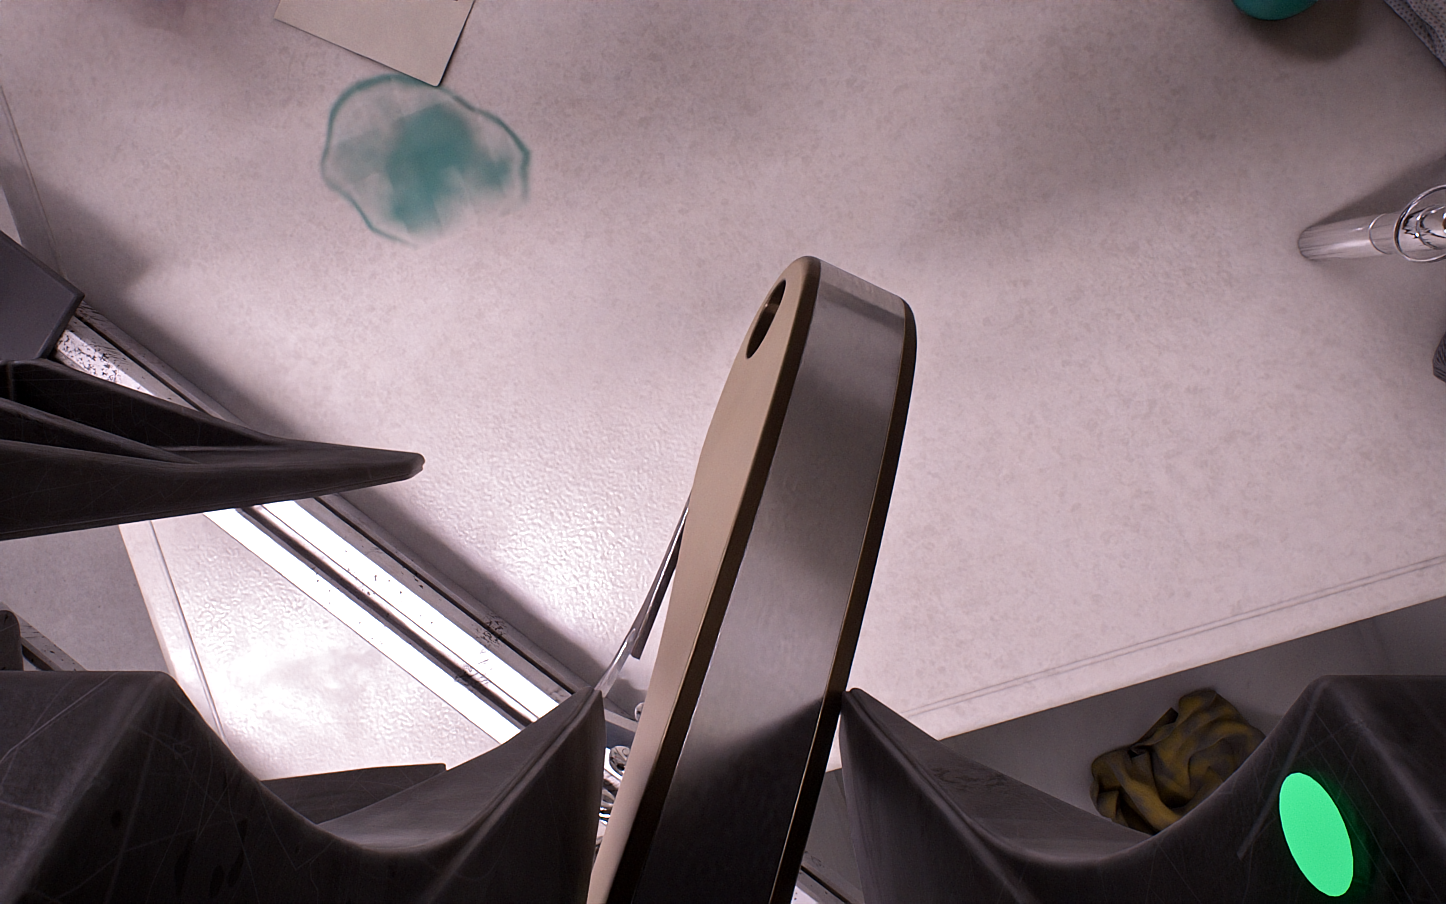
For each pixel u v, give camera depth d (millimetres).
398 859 64
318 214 418
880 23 385
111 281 432
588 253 404
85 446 158
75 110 432
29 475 134
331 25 414
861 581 150
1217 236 372
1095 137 376
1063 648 384
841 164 389
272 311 423
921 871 94
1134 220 375
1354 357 367
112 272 432
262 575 428
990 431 385
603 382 405
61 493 136
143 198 429
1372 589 369
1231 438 374
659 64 397
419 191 411
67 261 435
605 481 406
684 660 141
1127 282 376
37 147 435
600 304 404
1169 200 373
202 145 424
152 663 1493
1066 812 83
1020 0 378
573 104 402
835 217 390
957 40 382
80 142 432
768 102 392
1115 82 374
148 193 428
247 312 424
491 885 82
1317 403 369
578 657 410
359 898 57
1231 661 769
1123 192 375
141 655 1495
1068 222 379
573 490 408
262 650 429
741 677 140
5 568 1520
